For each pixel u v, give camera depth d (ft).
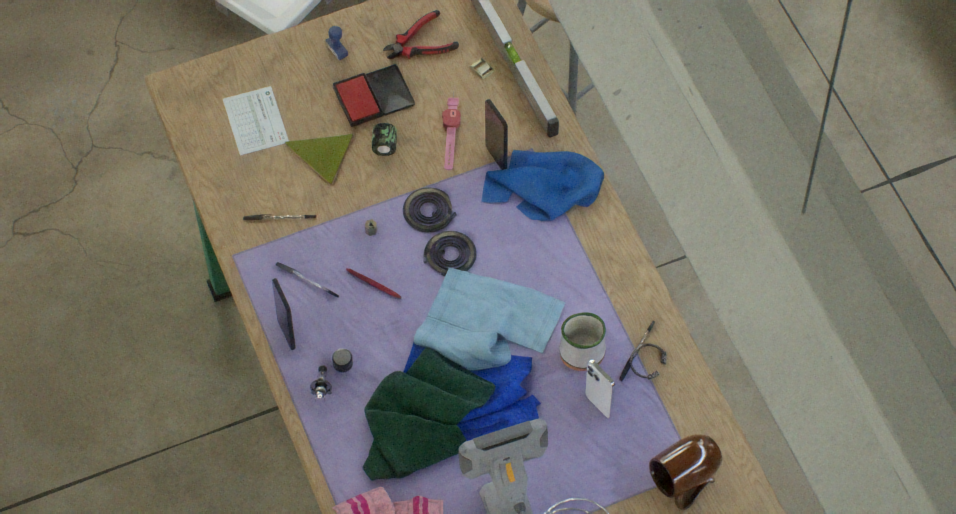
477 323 14.358
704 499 13.719
